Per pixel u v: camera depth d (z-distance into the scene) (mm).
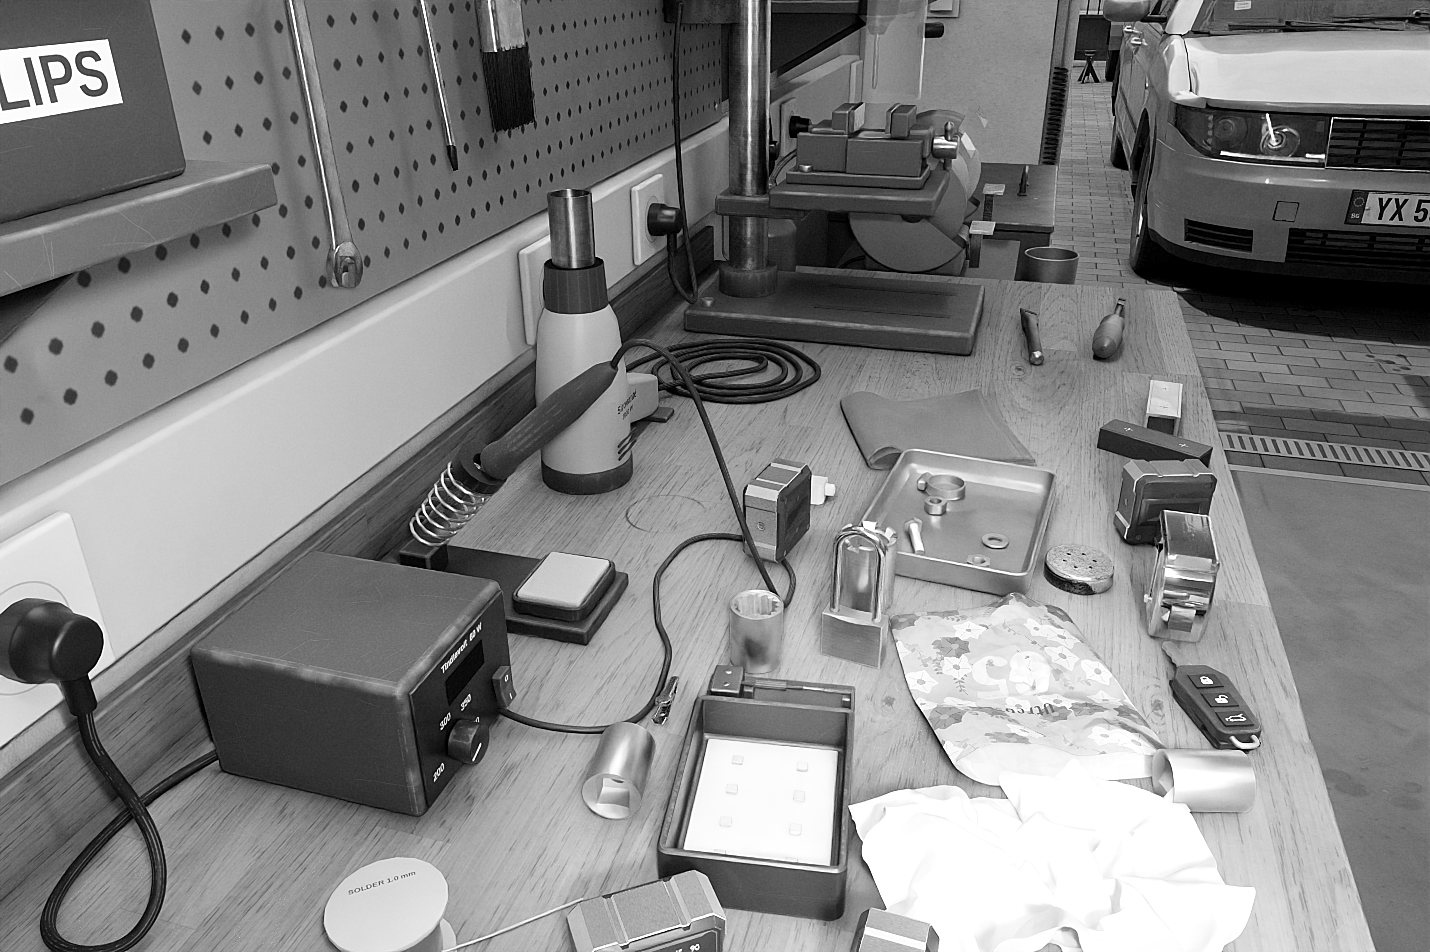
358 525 784
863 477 930
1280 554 2542
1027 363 1177
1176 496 798
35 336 494
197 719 646
